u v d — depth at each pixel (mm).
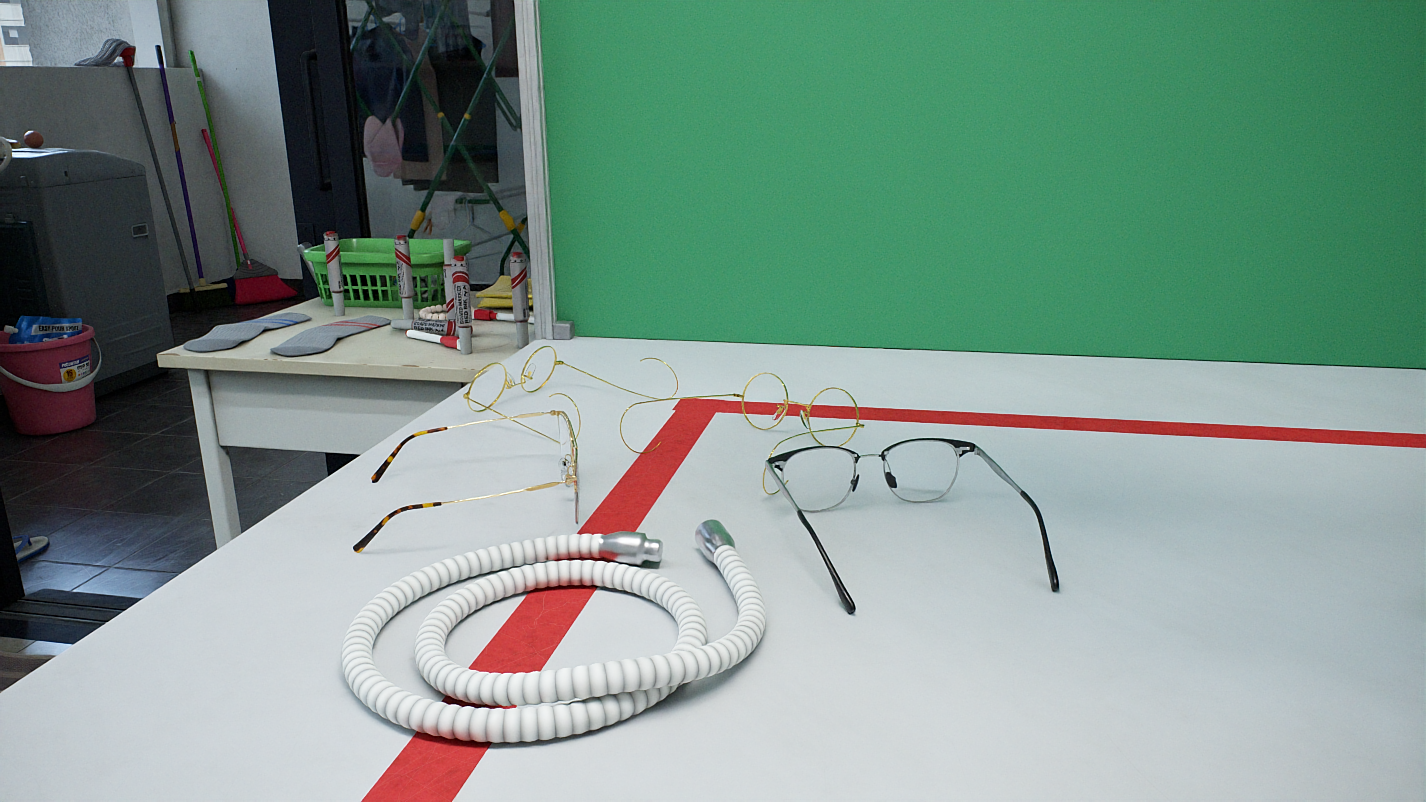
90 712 472
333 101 1785
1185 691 480
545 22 1062
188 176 5410
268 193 5597
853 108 1029
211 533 2714
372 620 526
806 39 1018
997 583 584
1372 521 660
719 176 1074
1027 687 484
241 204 5648
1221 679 489
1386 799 408
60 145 4611
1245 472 743
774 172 1062
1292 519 664
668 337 1136
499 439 827
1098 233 1019
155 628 544
